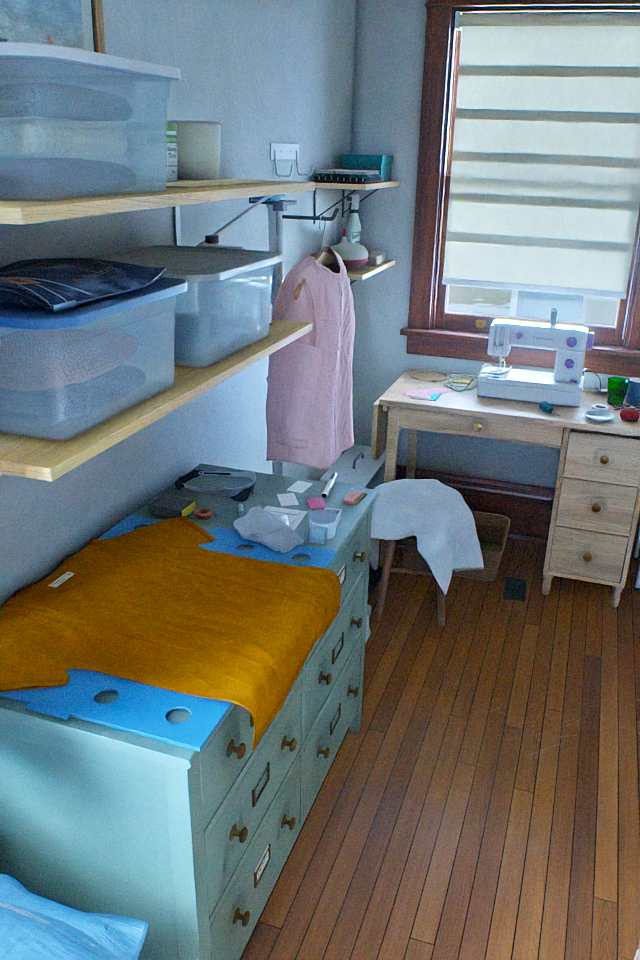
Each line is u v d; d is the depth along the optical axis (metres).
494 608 3.111
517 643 2.891
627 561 3.036
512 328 3.044
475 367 3.478
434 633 2.941
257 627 1.491
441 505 2.840
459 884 1.921
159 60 1.836
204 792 1.295
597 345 3.273
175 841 1.284
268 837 1.680
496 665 2.764
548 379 3.096
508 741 2.404
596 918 1.836
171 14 1.853
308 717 1.847
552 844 2.040
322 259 2.267
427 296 3.412
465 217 3.274
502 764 2.311
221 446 2.496
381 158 3.032
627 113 2.949
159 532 1.856
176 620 1.511
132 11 1.704
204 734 1.226
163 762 1.202
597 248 3.154
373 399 3.685
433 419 3.079
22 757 1.345
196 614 1.534
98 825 1.347
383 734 2.422
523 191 3.167
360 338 3.597
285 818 1.774
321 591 1.621
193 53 1.976
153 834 1.308
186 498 2.066
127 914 1.417
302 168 2.803
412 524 2.761
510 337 3.057
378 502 2.886
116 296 1.259
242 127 2.303
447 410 3.016
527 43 2.972
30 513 1.635
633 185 3.032
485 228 3.264
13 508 1.581
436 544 2.760
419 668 2.739
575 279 3.223
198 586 1.628
